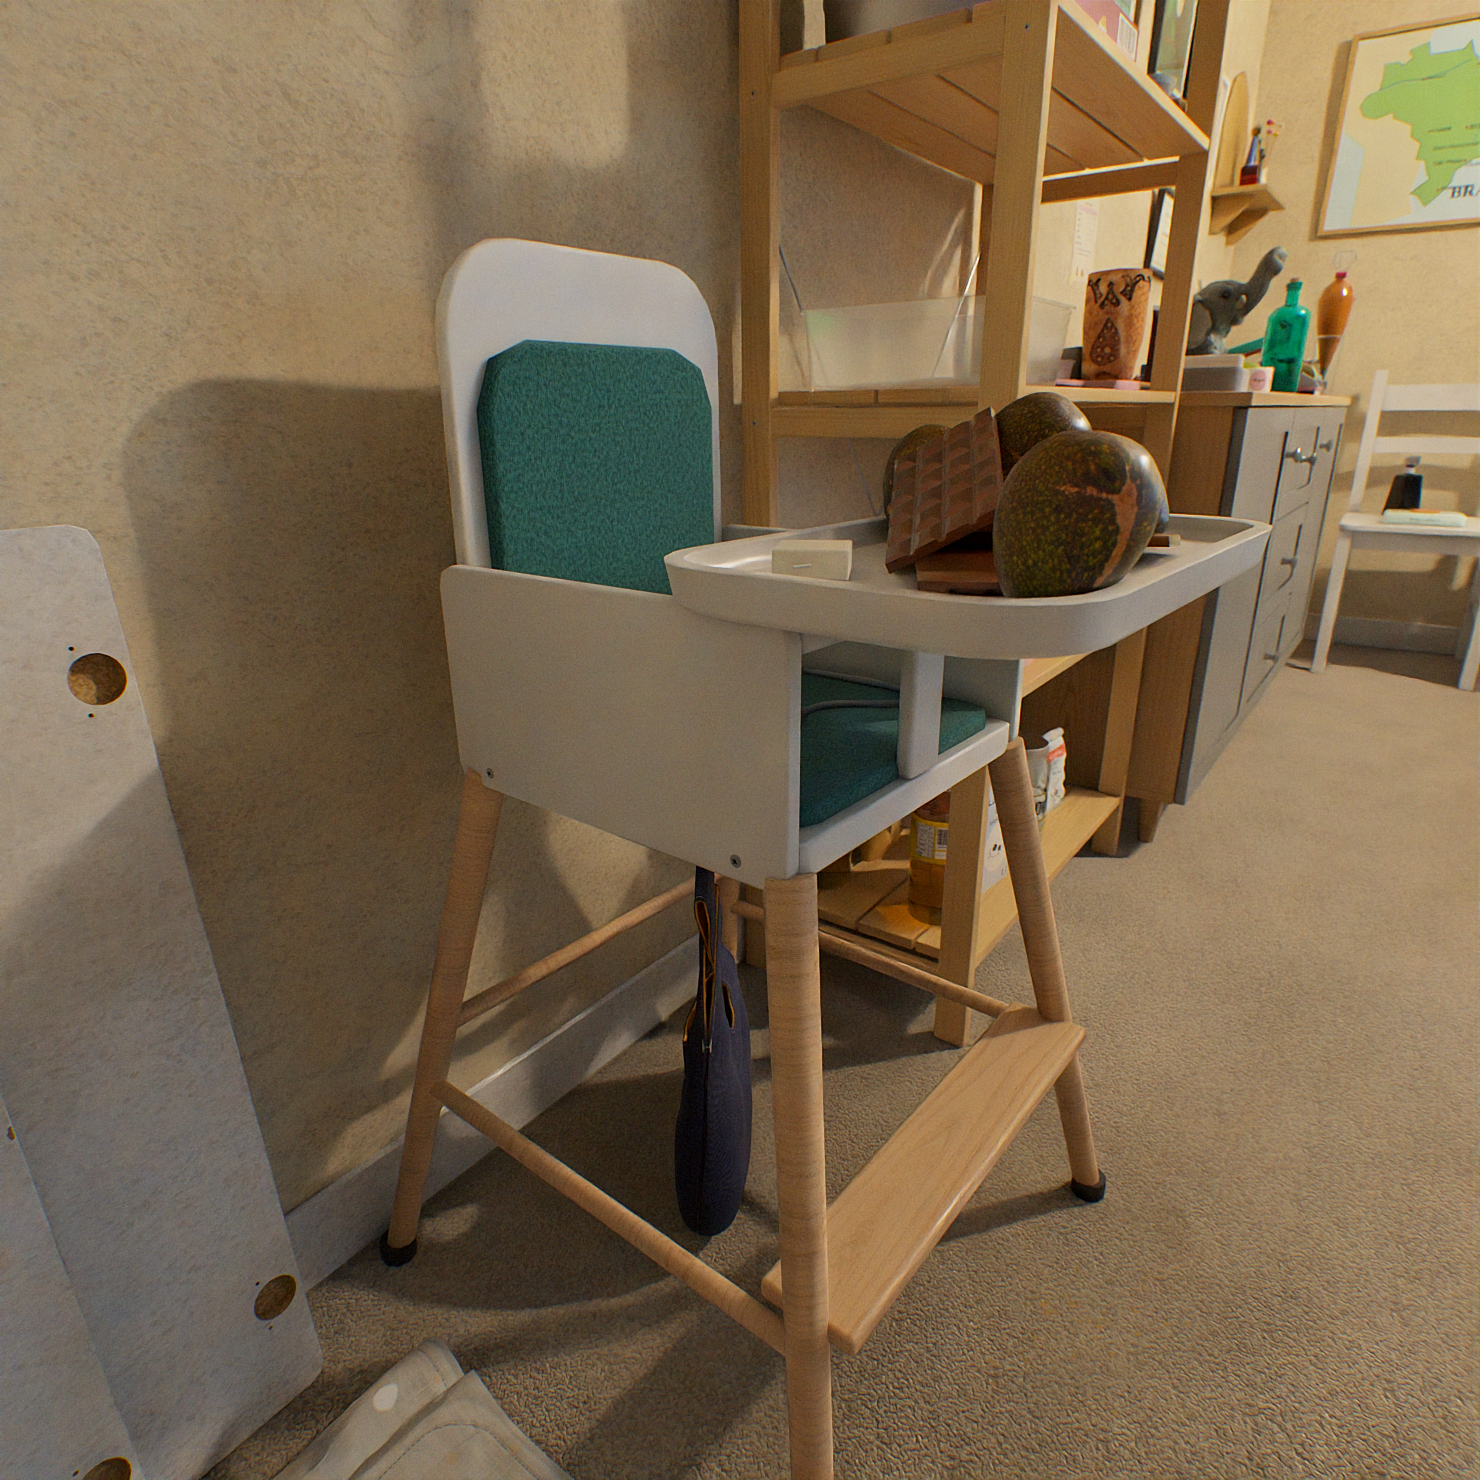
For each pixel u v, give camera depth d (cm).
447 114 77.9
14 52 55.2
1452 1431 75.3
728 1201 89.0
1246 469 157.6
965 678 81.8
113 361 62.1
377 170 74.0
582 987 113.2
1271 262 181.7
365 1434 72.0
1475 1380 79.3
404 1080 93.7
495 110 81.4
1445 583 304.8
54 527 59.7
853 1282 63.0
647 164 96.7
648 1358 81.8
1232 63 269.2
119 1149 66.0
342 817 82.4
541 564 75.8
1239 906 155.0
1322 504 267.1
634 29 92.0
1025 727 182.2
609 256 76.4
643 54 93.5
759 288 108.6
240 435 69.5
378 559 80.5
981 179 150.1
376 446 78.4
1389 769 212.8
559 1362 81.6
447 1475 71.6
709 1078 87.8
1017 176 89.4
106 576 62.3
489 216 82.9
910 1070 117.2
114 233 60.8
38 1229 59.5
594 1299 87.3
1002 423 63.5
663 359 81.5
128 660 63.7
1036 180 88.7
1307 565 265.5
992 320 94.3
